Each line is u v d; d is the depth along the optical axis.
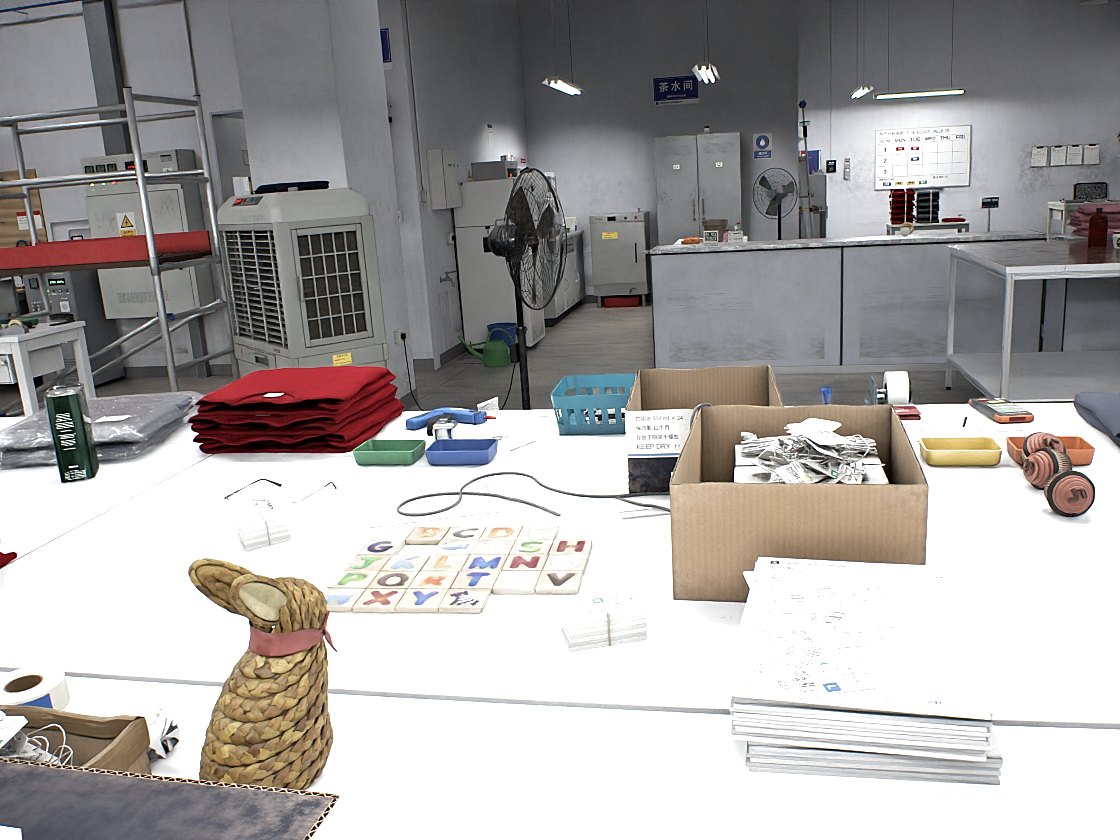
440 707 0.927
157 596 1.233
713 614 1.088
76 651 1.089
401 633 1.089
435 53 7.540
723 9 9.841
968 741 0.738
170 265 5.050
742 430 1.442
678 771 0.803
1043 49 13.333
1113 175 13.582
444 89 7.757
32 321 4.902
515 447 1.832
